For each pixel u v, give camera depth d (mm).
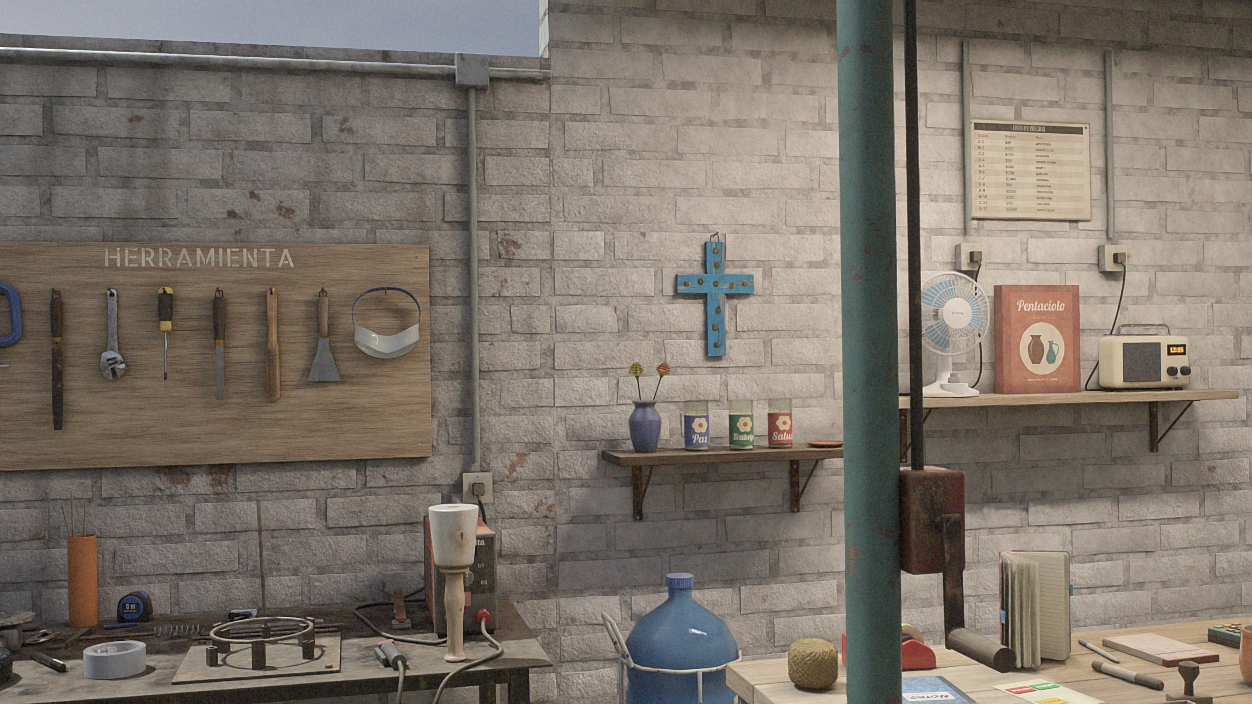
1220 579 3310
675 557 2906
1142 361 3078
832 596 3009
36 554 2545
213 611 2639
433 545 2163
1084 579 3194
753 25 2964
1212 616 3298
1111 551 3216
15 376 2518
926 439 3078
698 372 2927
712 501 2929
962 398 2880
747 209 2956
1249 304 3334
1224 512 3311
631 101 2882
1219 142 3315
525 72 2784
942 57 3095
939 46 3092
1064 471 3181
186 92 2626
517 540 2808
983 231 3125
